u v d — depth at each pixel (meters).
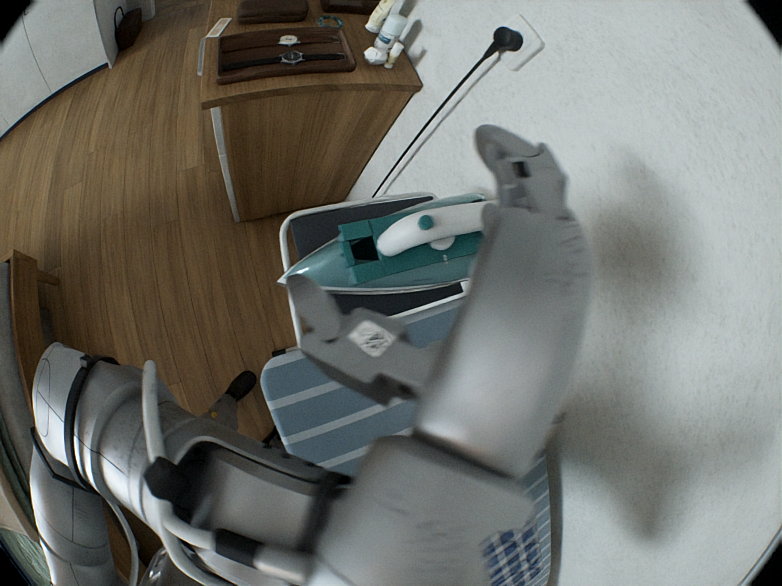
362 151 0.817
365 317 0.120
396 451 0.068
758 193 0.107
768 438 0.088
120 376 0.087
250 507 0.065
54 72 0.461
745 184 0.122
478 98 0.445
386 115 0.660
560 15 0.235
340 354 0.109
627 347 0.327
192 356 1.003
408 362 0.101
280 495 0.069
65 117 0.732
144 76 0.963
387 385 0.113
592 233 0.346
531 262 0.077
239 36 0.401
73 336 0.776
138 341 0.918
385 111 0.641
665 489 0.248
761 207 0.108
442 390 0.076
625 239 0.301
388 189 0.838
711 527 0.131
